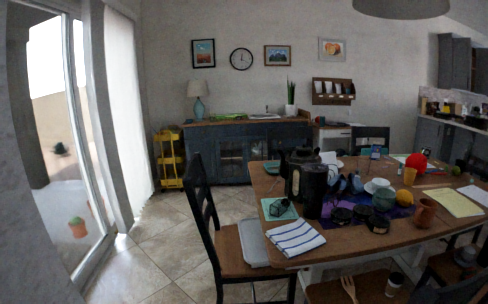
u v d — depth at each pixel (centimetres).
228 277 97.4
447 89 279.9
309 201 81.2
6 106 14.7
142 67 267.8
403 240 66.0
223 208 244.3
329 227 77.9
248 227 125.6
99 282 139.0
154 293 135.1
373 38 273.2
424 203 73.6
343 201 95.0
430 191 96.0
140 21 248.0
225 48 272.0
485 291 60.1
